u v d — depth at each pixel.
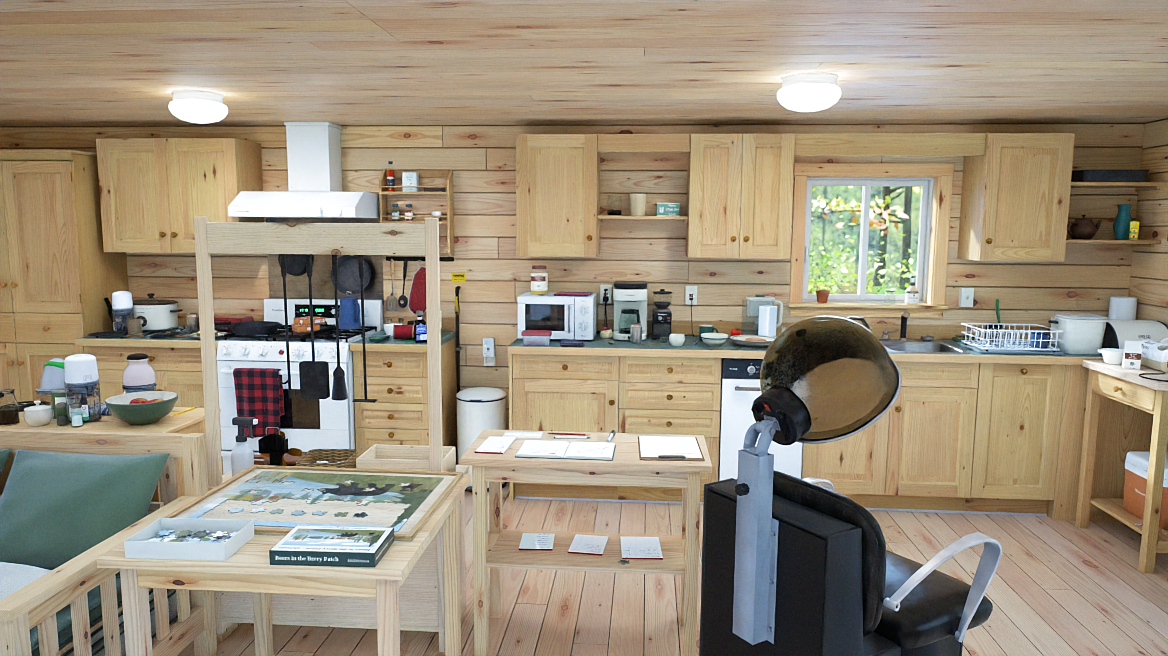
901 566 2.590
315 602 2.956
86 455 2.734
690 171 4.495
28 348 4.809
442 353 4.714
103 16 2.379
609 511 4.414
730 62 2.979
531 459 2.784
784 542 2.154
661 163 4.817
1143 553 3.666
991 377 4.257
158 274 5.155
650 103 3.977
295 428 4.512
